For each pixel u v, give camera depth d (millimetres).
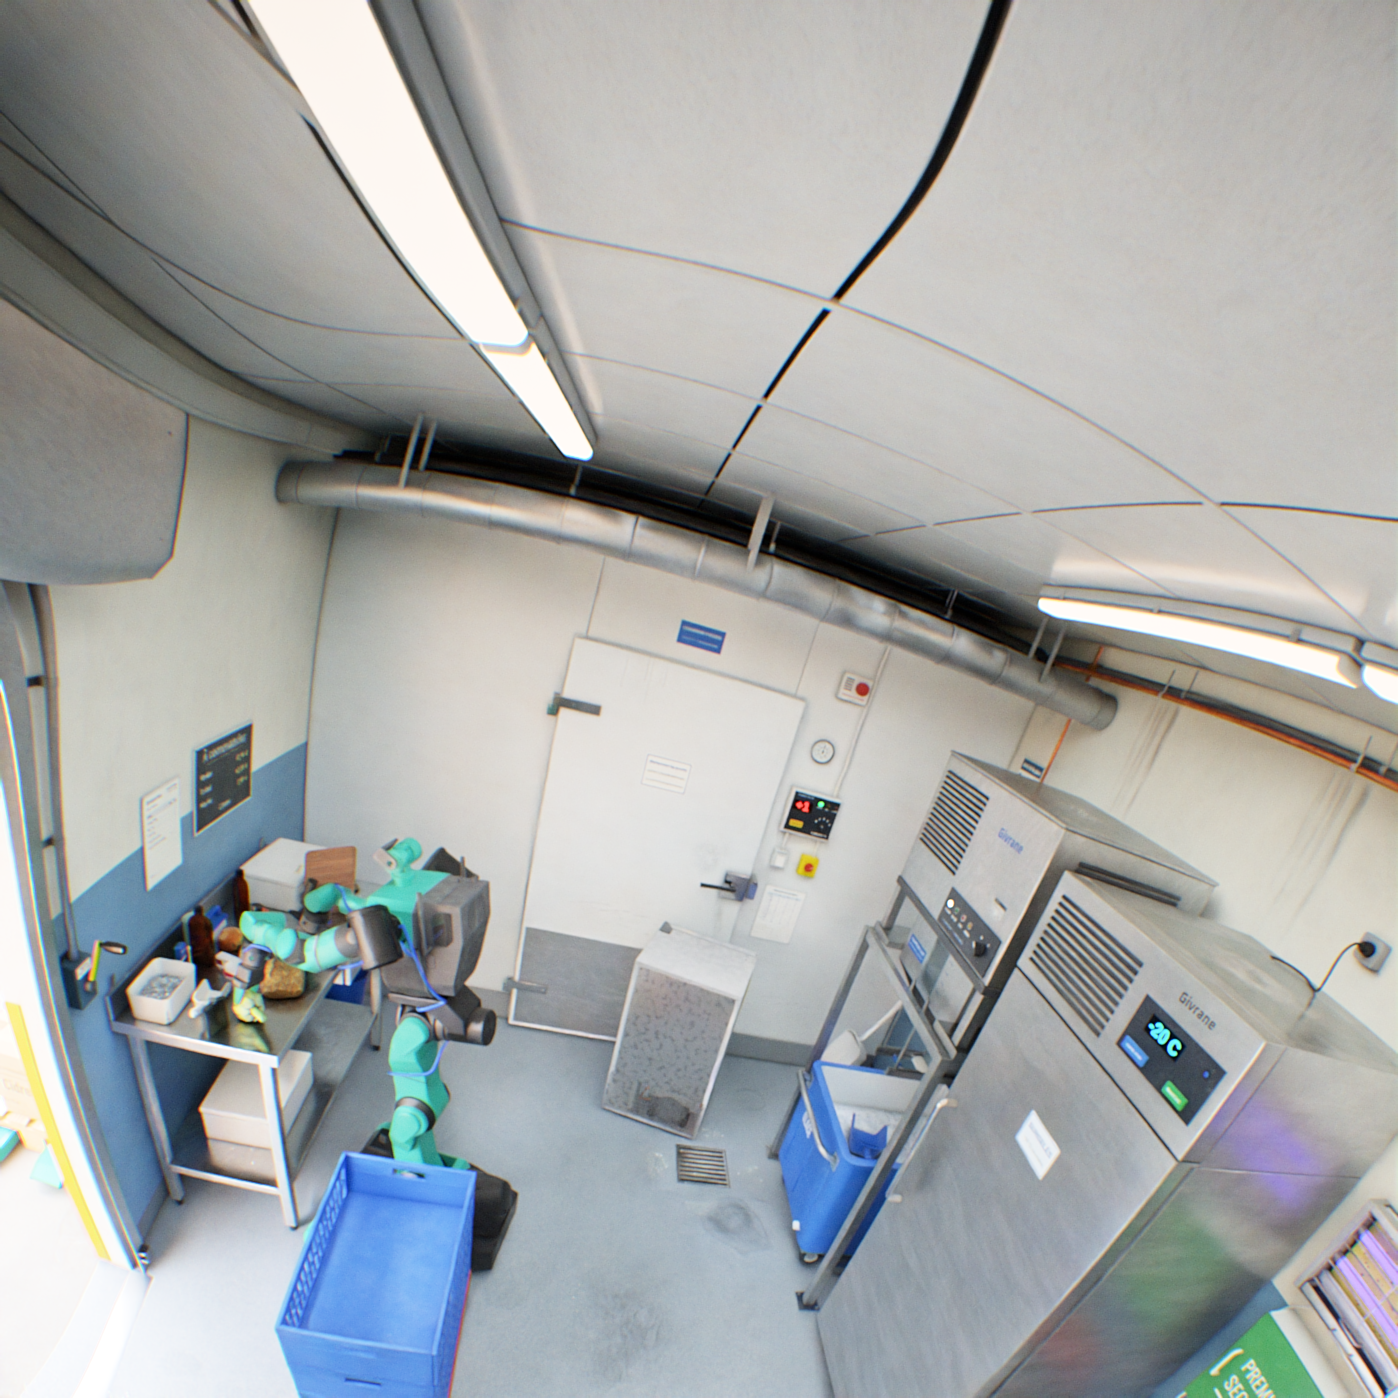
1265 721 1850
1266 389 419
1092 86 261
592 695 2795
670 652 2826
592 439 1730
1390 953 1453
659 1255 2693
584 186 419
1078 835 1782
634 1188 2950
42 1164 1768
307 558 2156
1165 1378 1794
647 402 1290
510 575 2543
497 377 1228
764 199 397
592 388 1241
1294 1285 1537
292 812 2759
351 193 506
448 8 341
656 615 2734
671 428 1504
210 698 1826
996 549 1770
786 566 2198
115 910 1562
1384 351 324
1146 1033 1309
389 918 1633
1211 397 490
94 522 760
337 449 1915
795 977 3823
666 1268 2651
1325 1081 1143
